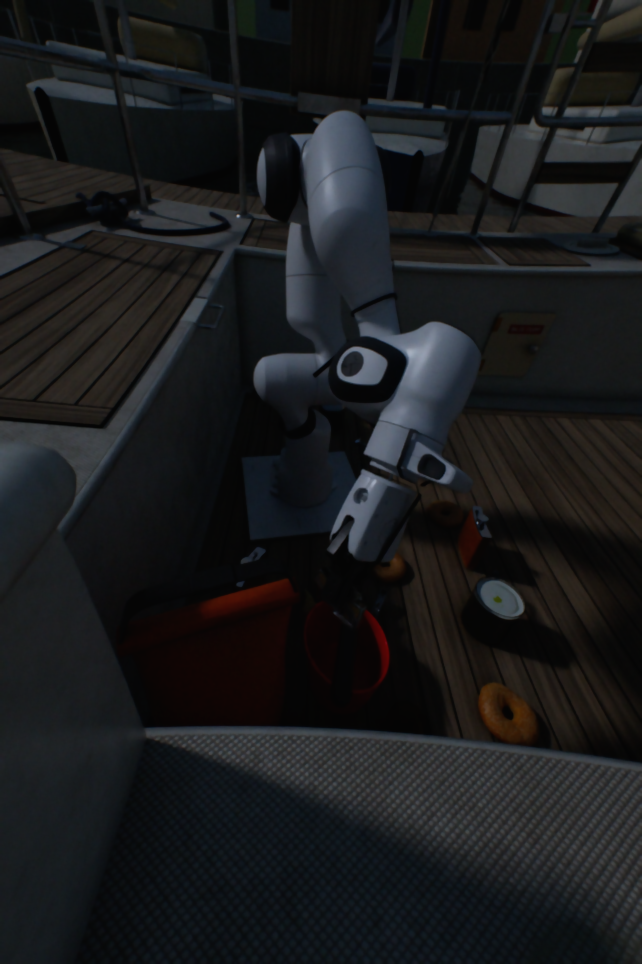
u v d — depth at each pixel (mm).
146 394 635
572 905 266
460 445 1359
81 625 188
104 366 685
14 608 145
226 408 1308
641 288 1419
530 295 1417
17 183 4678
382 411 506
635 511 1181
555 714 761
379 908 254
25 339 724
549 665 823
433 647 821
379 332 636
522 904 263
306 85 1441
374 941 247
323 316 812
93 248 1130
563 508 1164
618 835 291
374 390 491
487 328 1482
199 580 467
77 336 753
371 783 291
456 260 1401
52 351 703
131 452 600
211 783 284
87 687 202
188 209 1608
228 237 1387
